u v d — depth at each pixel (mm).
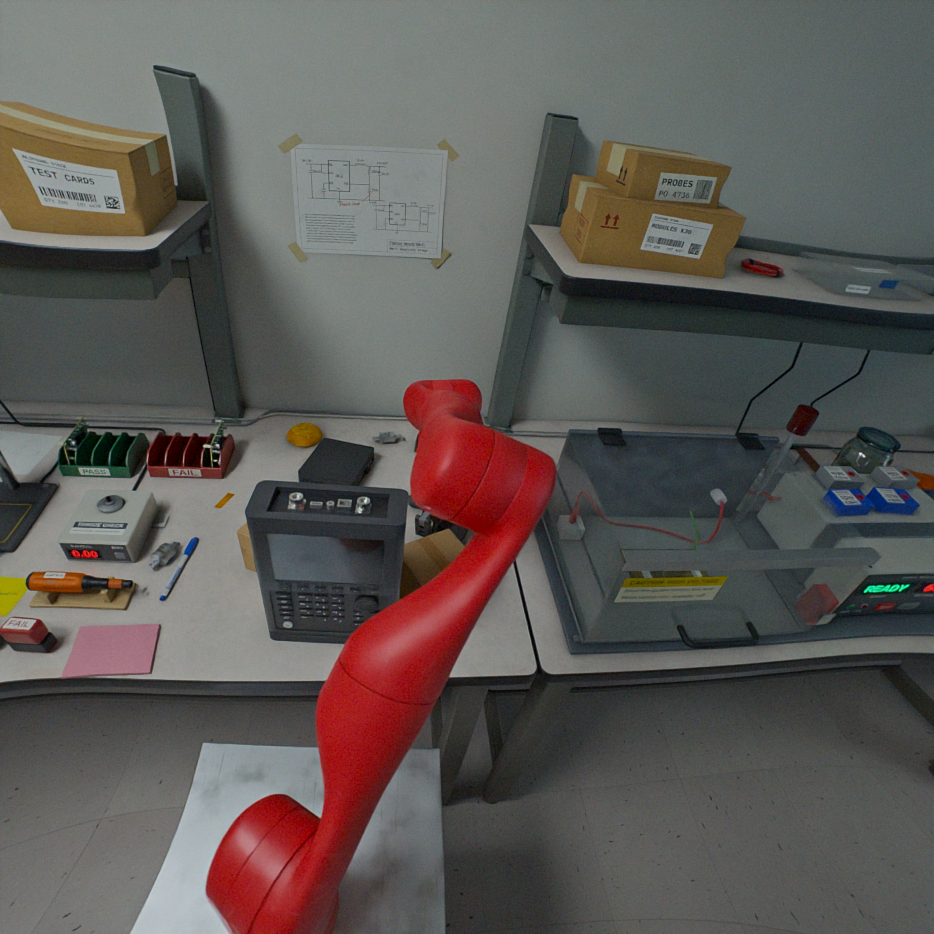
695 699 1779
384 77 903
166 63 868
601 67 920
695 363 1367
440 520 939
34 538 929
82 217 739
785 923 1344
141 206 751
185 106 856
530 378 1351
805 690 1836
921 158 1082
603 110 967
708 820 1466
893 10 943
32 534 935
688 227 842
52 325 1140
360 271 1135
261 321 1189
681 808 1485
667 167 795
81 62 869
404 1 840
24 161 693
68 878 1264
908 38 967
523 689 1544
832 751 1666
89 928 1218
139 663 767
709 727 1699
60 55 867
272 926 427
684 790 1528
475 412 606
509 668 842
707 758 1613
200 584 901
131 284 767
